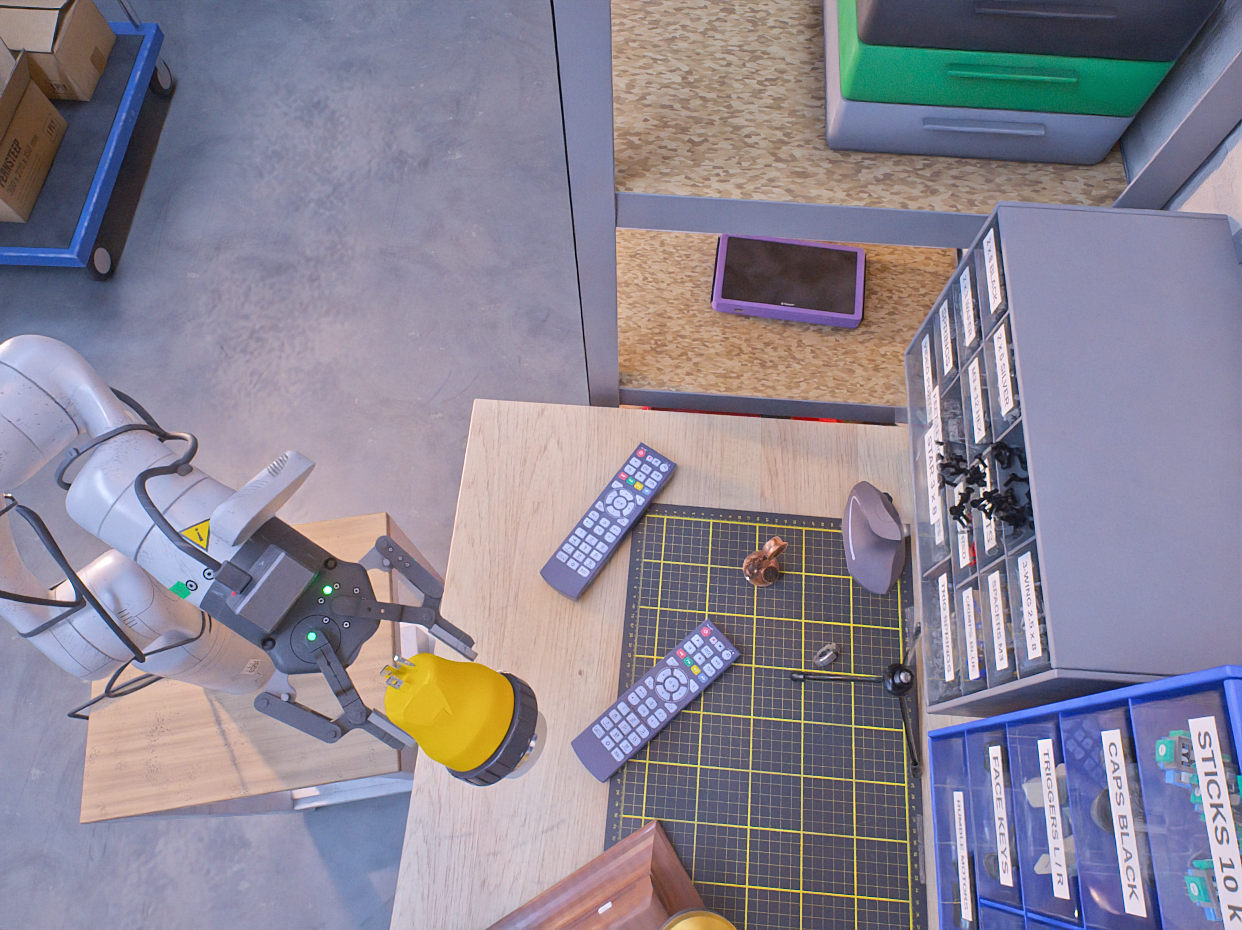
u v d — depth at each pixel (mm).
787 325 1003
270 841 1598
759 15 730
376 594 1073
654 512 908
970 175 664
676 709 809
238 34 2402
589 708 832
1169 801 359
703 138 676
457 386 1973
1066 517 473
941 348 670
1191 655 444
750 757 813
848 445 943
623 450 939
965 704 564
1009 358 567
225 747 1000
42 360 522
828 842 785
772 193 656
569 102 567
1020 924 515
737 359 985
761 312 992
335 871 1579
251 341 2016
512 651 853
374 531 1105
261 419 1937
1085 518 473
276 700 540
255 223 2149
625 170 663
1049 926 456
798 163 667
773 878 773
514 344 2017
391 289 2075
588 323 831
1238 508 475
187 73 2344
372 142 2253
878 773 808
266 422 1934
